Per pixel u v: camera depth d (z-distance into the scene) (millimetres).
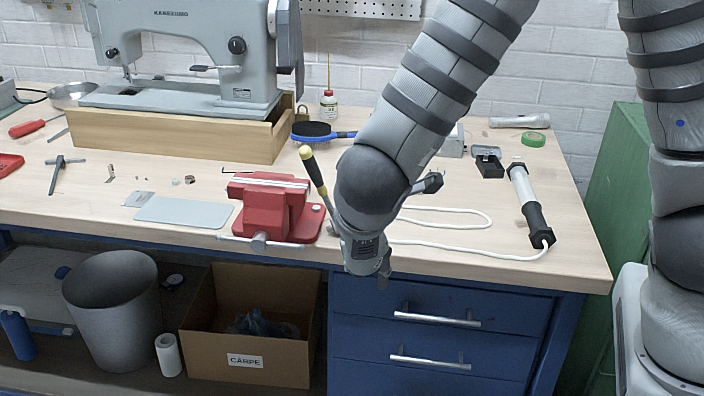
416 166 512
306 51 1558
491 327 1079
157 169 1237
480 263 966
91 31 1231
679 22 452
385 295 1078
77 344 1646
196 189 1165
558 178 1242
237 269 1700
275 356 1465
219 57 1215
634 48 498
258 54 1197
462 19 459
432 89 478
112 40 1235
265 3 1155
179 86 1381
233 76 1235
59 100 1481
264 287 1731
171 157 1289
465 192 1178
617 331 759
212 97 1320
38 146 1326
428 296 1062
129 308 1432
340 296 1099
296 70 1252
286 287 1722
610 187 1402
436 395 1213
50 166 1239
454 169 1268
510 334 1084
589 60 1443
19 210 1080
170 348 1496
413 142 496
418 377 1191
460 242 1020
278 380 1518
